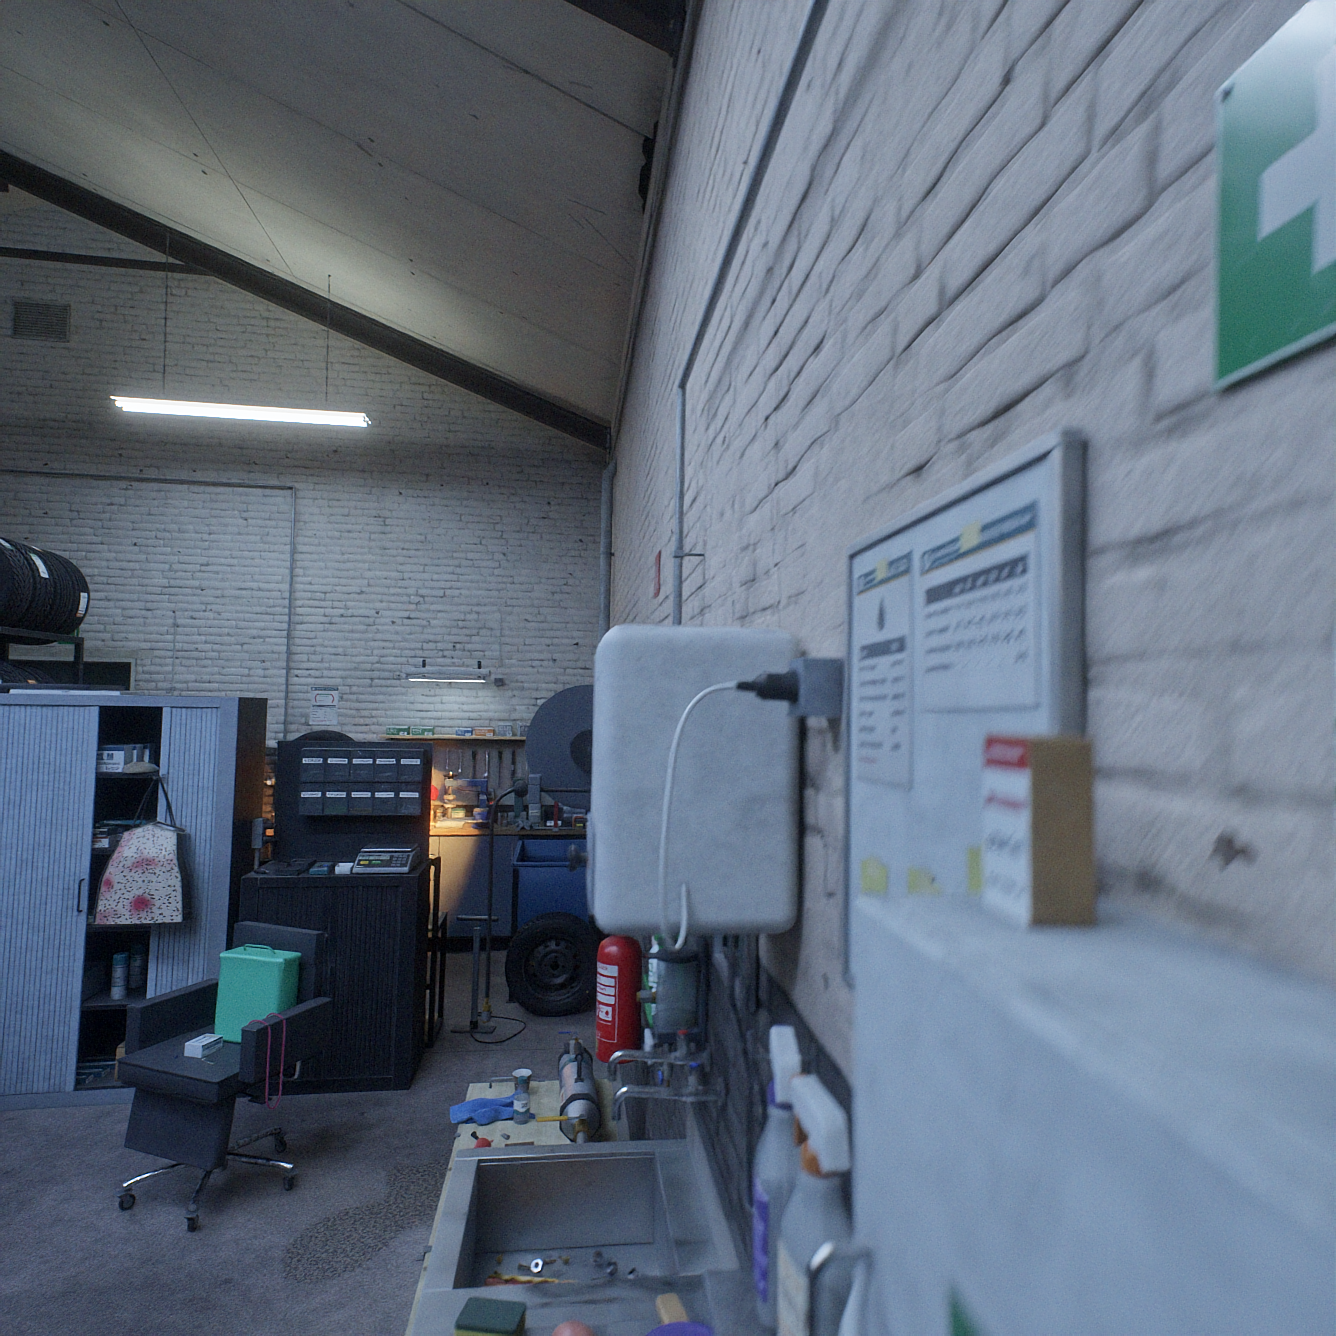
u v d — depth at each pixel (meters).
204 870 4.250
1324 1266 0.204
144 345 7.173
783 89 1.106
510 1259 1.902
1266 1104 0.256
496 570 7.421
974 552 0.671
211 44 3.988
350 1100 4.190
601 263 4.440
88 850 4.188
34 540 7.018
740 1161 1.562
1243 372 0.427
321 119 4.207
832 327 1.115
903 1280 0.440
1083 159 0.580
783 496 1.343
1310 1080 0.274
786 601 1.309
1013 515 0.614
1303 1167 0.227
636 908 1.128
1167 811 0.475
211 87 4.340
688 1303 1.484
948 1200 0.391
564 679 7.449
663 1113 2.649
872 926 0.490
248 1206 3.338
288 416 5.965
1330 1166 0.223
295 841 4.674
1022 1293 0.330
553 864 5.628
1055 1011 0.335
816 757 1.135
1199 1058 0.288
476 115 3.679
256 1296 2.853
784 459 1.344
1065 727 0.546
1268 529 0.414
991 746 0.490
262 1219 3.257
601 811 1.141
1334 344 0.385
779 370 1.390
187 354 7.210
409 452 7.379
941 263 0.795
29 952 4.147
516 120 3.604
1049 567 0.560
